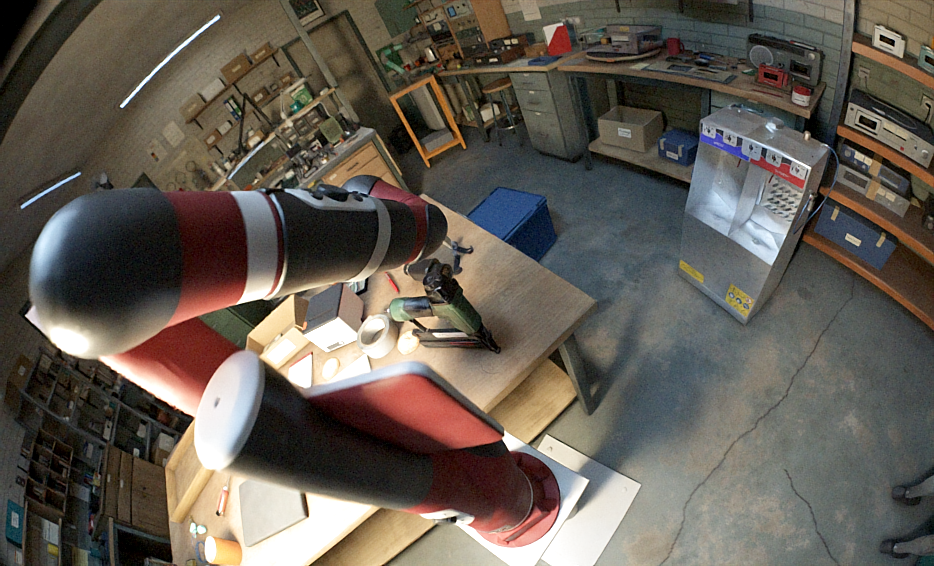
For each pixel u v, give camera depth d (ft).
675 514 3.335
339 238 0.825
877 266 3.393
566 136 7.320
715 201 4.141
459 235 3.242
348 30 9.567
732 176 3.765
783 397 3.581
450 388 0.700
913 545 1.287
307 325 2.650
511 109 10.252
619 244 6.008
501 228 5.645
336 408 0.661
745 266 3.682
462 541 3.897
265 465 0.495
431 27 8.512
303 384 2.739
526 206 5.800
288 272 0.694
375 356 2.625
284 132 9.815
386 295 3.079
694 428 3.848
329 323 2.597
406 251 1.183
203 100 7.028
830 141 2.881
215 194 0.511
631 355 4.731
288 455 0.535
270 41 7.712
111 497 3.013
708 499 3.289
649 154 6.366
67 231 0.187
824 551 2.262
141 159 6.453
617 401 4.416
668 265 5.403
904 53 1.341
